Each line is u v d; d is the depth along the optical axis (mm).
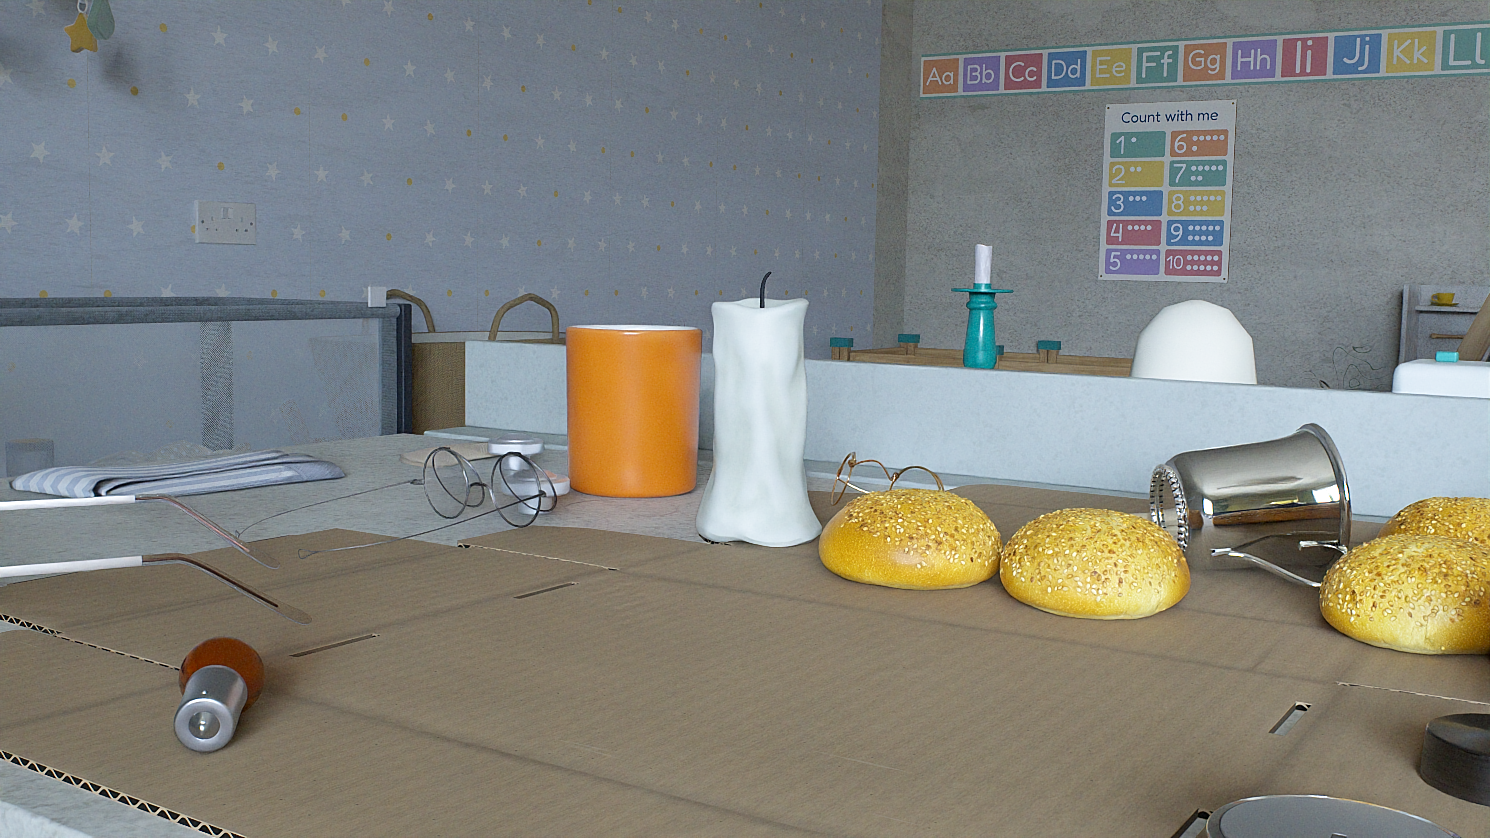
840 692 442
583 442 829
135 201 2798
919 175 5547
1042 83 5255
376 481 873
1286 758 389
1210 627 534
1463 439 788
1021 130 5313
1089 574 534
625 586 584
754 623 527
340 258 3244
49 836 332
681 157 4312
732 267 4589
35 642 477
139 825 332
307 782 355
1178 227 5028
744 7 4534
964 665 476
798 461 683
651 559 642
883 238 5438
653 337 813
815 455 1010
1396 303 4675
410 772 364
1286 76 4799
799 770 372
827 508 790
